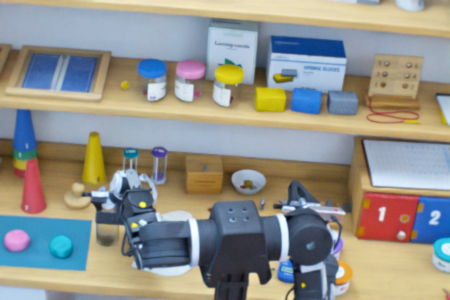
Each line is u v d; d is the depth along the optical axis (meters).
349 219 2.915
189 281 2.651
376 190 2.761
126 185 2.503
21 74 2.745
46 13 2.800
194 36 2.830
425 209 2.778
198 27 2.815
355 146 2.927
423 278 2.726
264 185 2.976
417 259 2.790
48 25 2.821
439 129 2.683
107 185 2.961
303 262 2.213
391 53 2.844
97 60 2.834
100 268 2.666
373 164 2.844
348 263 2.756
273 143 3.020
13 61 2.806
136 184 2.488
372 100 2.742
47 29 2.828
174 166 3.052
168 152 3.032
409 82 2.736
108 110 2.651
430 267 2.765
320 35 2.819
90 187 2.947
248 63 2.763
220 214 2.177
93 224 2.811
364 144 2.922
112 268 2.670
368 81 2.859
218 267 2.178
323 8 2.535
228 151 3.040
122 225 2.566
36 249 2.704
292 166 3.042
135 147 3.040
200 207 2.910
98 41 2.846
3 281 2.614
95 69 2.794
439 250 2.747
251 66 2.767
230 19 2.753
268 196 2.976
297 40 2.790
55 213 2.837
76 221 2.813
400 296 2.661
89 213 2.849
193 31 2.822
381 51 2.841
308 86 2.777
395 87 2.745
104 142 3.032
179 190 2.968
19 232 2.711
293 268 2.270
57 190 2.923
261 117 2.665
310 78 2.763
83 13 2.798
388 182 2.777
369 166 2.835
